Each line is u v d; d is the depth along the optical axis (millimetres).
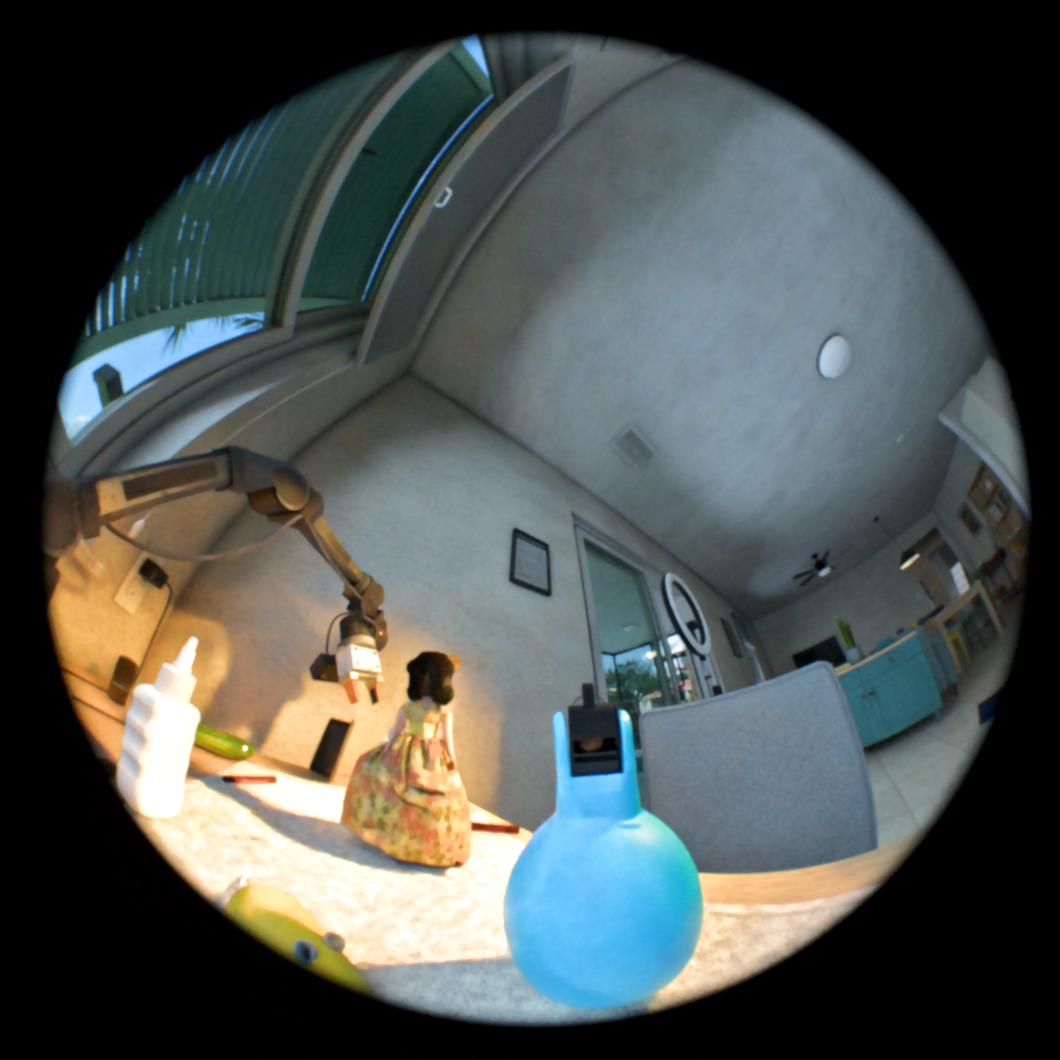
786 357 1090
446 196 361
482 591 824
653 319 1072
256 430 380
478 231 629
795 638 3754
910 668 726
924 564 2521
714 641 2139
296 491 284
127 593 125
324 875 57
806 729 249
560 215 732
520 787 516
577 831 58
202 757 111
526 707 677
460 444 1211
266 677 334
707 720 388
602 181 598
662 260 848
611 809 63
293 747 298
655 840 51
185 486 139
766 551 2656
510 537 1069
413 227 383
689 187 551
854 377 1040
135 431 125
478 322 1103
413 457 950
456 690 587
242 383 315
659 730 443
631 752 77
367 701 444
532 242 828
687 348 1164
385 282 474
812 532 2393
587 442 1649
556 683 794
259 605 390
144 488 94
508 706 646
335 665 374
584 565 1432
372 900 52
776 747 270
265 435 420
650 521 2230
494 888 89
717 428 1523
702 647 994
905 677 736
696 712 414
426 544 781
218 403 267
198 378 218
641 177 559
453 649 649
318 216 221
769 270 756
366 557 627
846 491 1867
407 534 754
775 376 1196
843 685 1150
